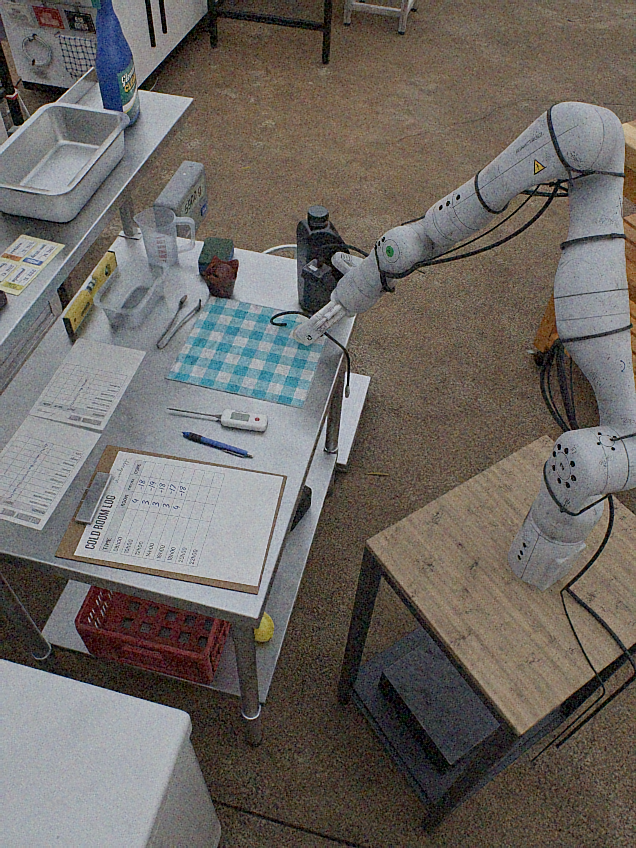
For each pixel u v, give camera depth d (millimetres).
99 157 1103
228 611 1056
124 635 1476
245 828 1615
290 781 1681
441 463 2307
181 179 1798
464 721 1543
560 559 1066
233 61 4151
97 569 1090
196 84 3946
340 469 2217
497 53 4358
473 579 1144
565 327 915
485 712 1557
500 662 1058
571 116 847
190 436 1255
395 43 4397
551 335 2444
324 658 1876
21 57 3574
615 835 1633
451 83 4072
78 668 1835
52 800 885
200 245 1624
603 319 885
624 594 1137
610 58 4372
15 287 991
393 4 4803
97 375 1351
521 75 4173
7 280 1000
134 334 1428
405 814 1645
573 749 1751
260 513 1162
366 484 2242
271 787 1671
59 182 1165
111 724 945
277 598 1724
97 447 1241
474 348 2661
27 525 1135
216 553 1111
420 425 2408
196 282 1539
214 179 3336
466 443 2364
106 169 1165
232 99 3850
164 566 1094
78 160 1210
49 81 3636
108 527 1134
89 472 1206
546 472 1001
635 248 2147
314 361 1396
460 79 4109
